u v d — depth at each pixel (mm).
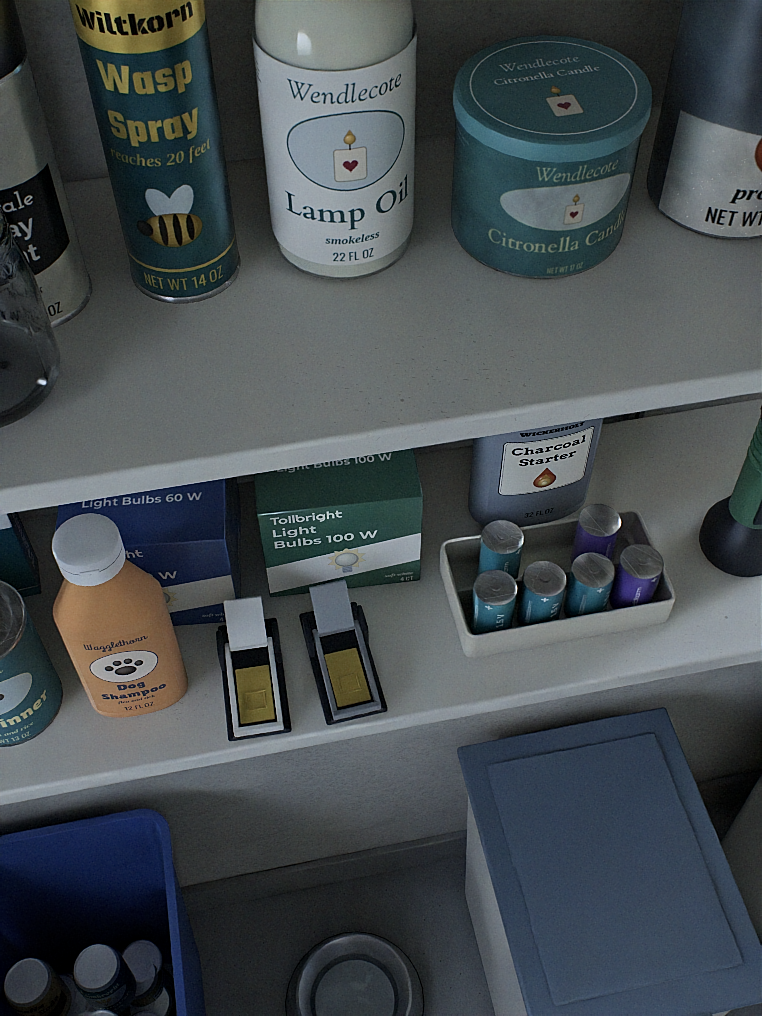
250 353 634
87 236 699
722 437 1031
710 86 625
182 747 845
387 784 1602
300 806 1600
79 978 1440
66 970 1740
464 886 1822
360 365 628
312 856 1754
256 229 702
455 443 1043
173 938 1326
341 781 1563
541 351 633
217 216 629
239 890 1767
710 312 652
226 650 864
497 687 874
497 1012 1663
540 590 855
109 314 655
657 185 700
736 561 920
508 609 859
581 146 596
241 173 737
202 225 624
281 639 902
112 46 536
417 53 729
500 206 637
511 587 857
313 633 875
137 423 602
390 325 647
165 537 826
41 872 1479
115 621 757
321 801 1601
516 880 1371
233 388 618
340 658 879
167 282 649
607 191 631
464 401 610
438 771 1602
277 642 866
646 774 1448
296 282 671
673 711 1606
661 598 910
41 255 612
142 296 664
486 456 897
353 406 609
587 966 1303
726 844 1762
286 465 602
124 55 538
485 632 881
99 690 822
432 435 608
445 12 711
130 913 1634
